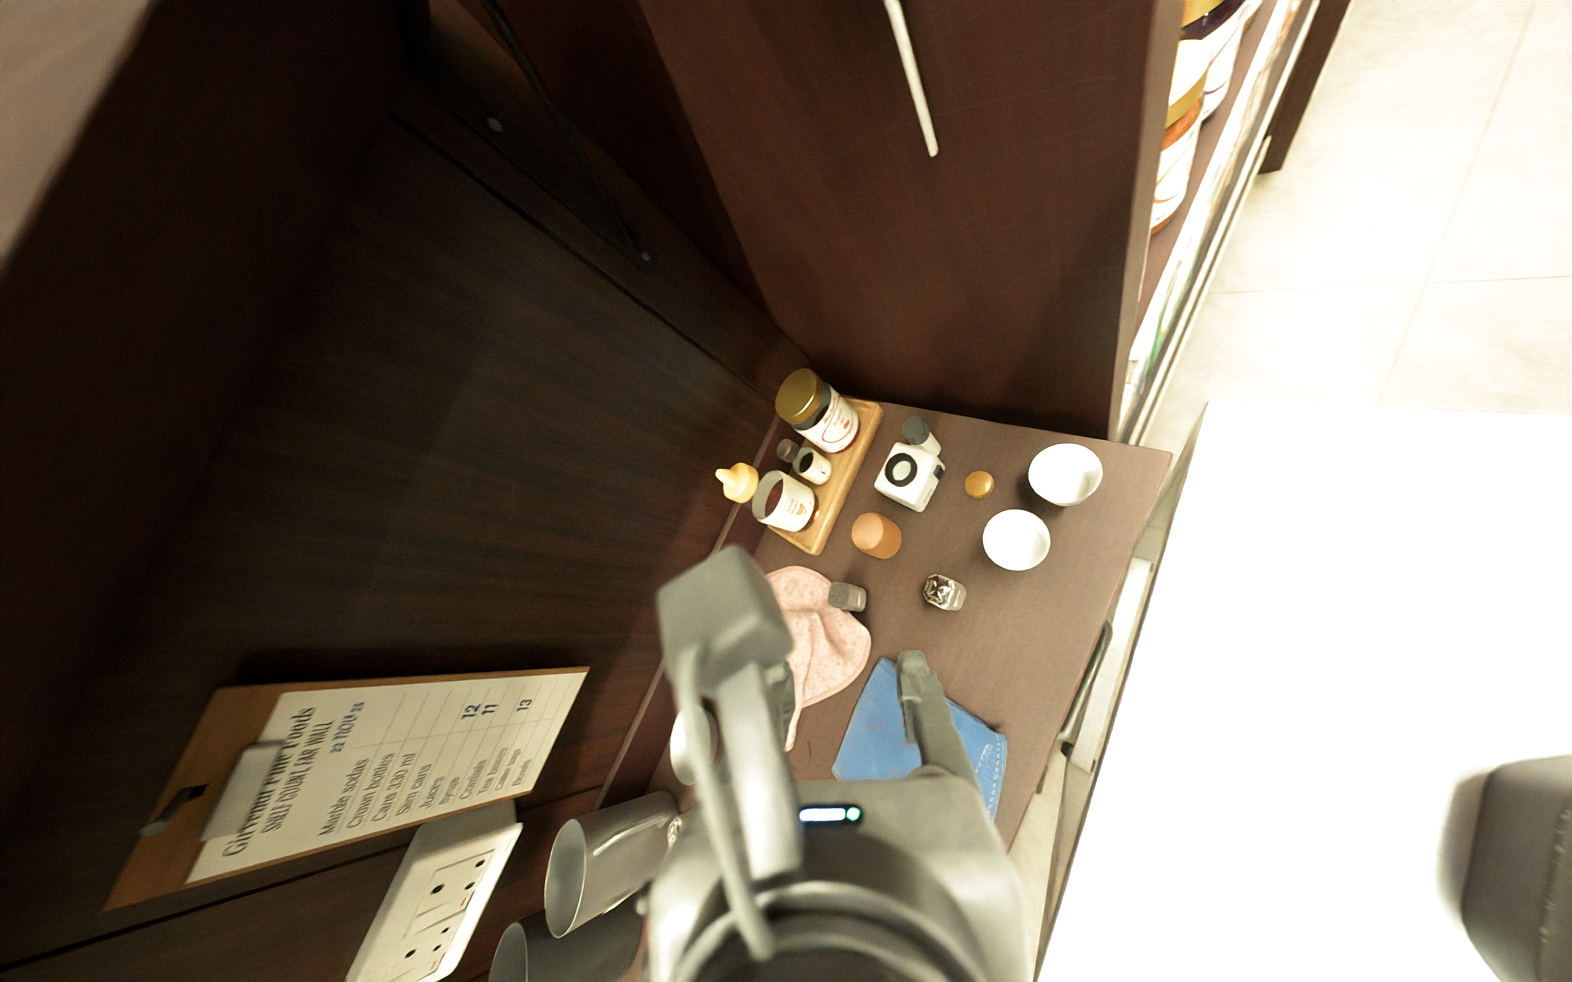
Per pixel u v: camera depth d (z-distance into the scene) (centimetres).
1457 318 75.6
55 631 16.8
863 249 27.8
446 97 24.6
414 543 30.3
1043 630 31.2
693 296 40.4
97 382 12.7
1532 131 77.1
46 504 13.1
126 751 23.6
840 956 5.7
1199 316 102.5
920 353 38.2
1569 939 16.4
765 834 7.0
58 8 8.4
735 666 7.7
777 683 19.3
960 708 33.0
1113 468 31.8
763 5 16.4
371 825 32.0
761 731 7.5
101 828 23.8
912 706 16.7
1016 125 16.2
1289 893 23.3
